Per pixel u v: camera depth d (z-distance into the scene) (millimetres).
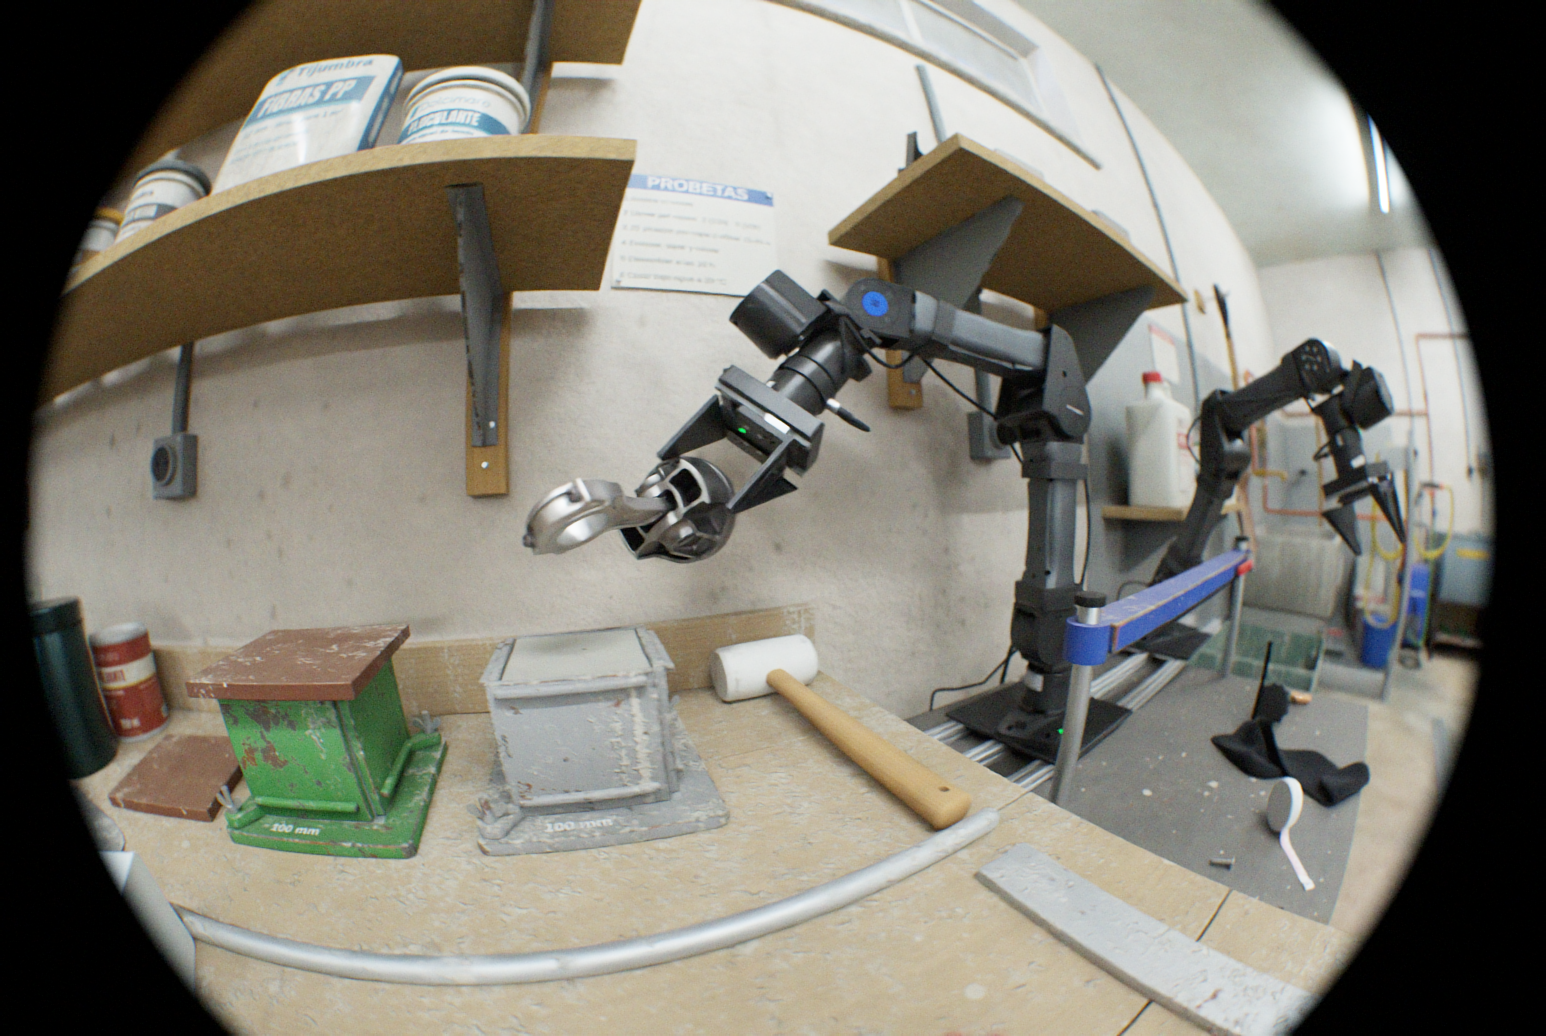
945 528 714
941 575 716
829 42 594
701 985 157
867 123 630
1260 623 1299
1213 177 1430
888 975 156
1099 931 141
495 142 222
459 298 443
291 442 375
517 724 265
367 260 297
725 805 297
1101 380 884
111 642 164
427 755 326
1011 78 956
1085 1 717
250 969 68
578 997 141
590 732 281
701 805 297
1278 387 398
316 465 391
